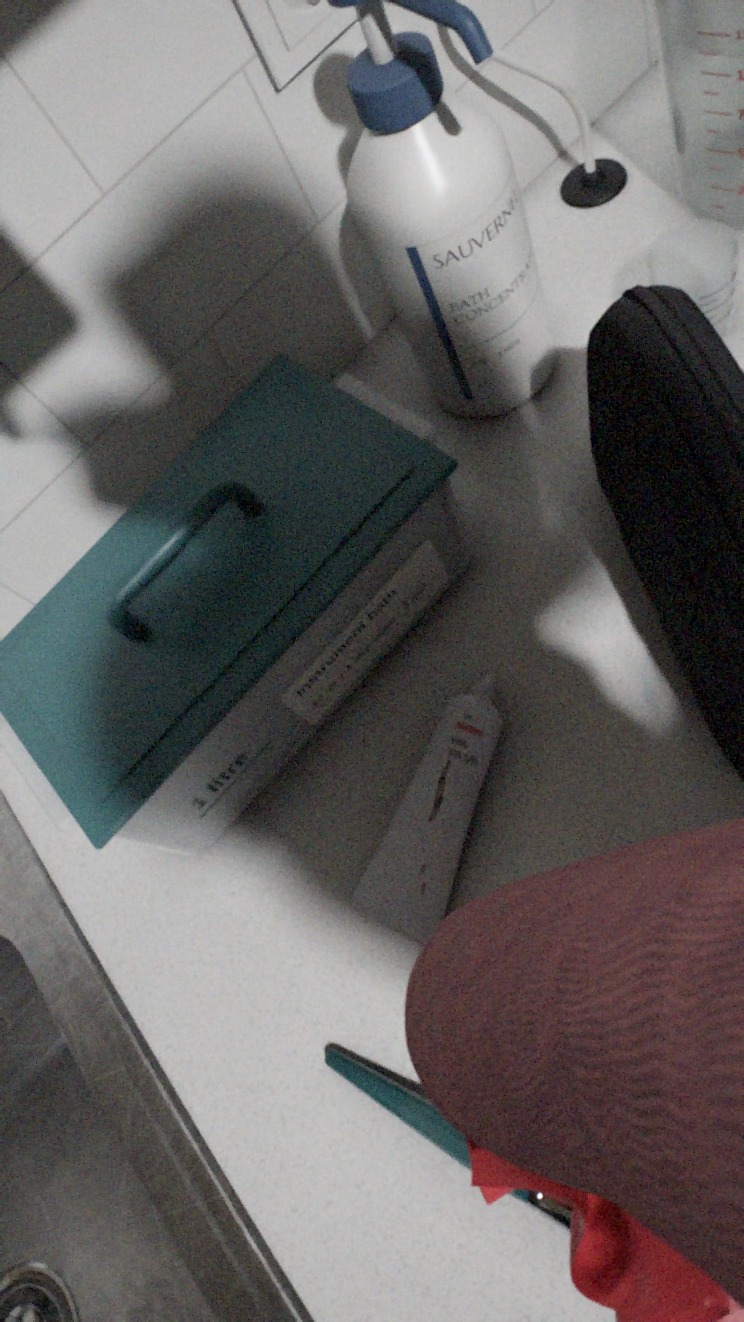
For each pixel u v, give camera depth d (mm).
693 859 67
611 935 66
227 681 407
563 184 594
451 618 483
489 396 514
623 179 576
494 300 453
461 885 417
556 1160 97
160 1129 416
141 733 410
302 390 474
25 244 416
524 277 459
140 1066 432
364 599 433
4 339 436
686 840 81
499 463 517
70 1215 585
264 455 461
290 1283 369
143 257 459
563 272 565
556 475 499
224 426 484
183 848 481
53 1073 635
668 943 54
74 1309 555
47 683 446
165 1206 400
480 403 521
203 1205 393
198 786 426
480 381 502
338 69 467
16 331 438
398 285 450
